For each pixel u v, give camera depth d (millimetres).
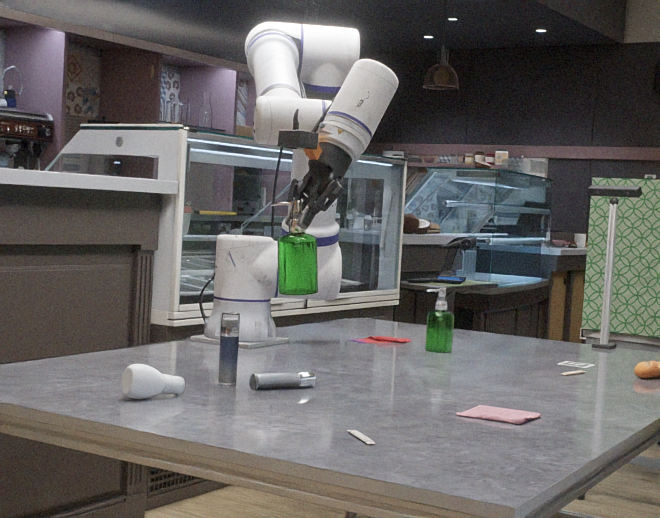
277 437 1724
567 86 8534
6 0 5456
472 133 9007
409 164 9111
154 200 3569
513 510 1388
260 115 2094
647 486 4508
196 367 2392
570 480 1597
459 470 1572
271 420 1856
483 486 1487
